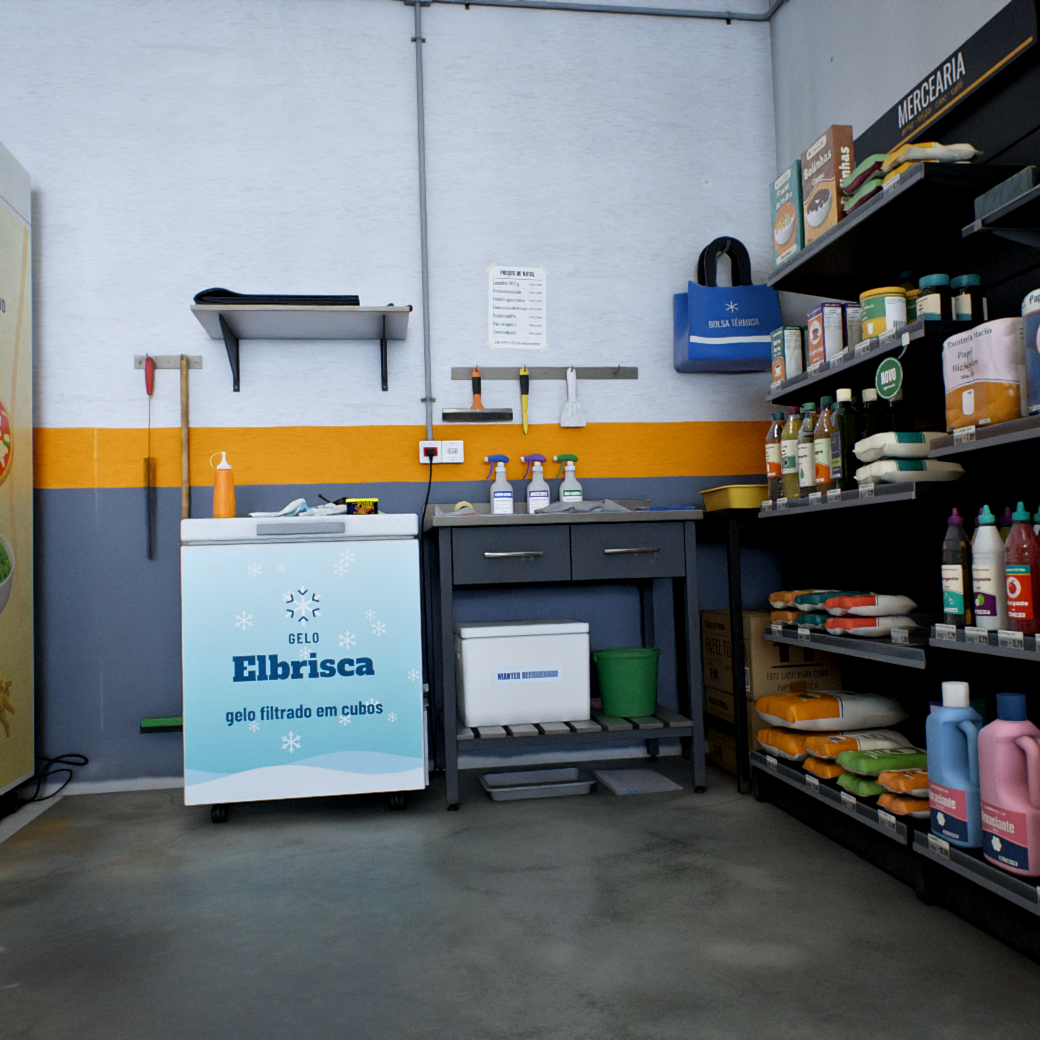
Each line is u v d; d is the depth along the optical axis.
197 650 2.613
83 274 3.161
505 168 3.403
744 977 1.585
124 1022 1.498
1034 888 1.532
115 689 3.102
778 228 2.726
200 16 3.268
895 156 2.114
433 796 2.891
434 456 3.260
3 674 2.691
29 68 3.172
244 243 3.247
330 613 2.673
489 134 3.401
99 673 3.097
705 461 3.455
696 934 1.772
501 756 3.281
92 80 3.201
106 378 3.153
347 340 3.282
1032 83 2.131
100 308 3.163
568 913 1.898
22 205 2.931
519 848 2.339
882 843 2.067
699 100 3.531
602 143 3.464
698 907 1.907
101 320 3.161
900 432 2.104
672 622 3.401
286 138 3.289
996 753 1.630
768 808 2.630
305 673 2.653
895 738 2.489
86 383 3.142
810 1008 1.470
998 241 2.259
